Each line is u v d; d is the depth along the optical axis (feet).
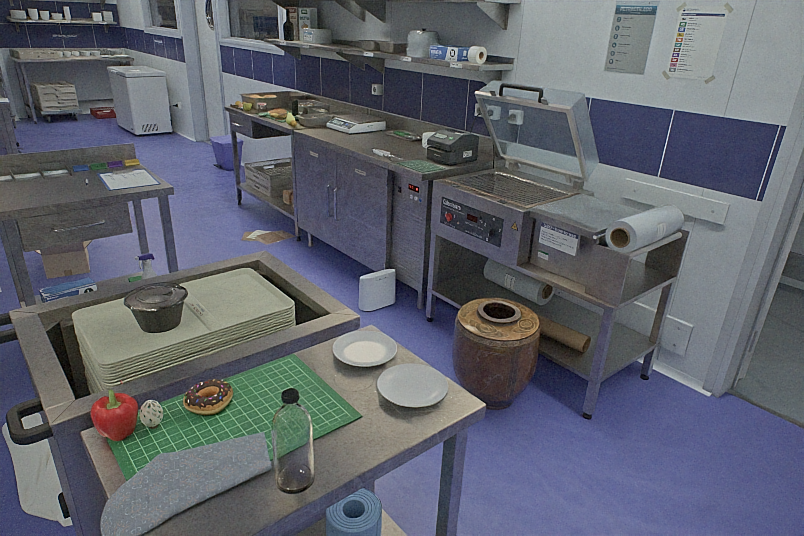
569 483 7.379
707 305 8.983
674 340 9.494
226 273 5.909
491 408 8.677
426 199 10.369
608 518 6.887
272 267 6.206
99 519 4.292
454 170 10.551
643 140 9.152
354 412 3.990
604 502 7.112
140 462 3.488
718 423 8.605
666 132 8.834
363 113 14.703
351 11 13.647
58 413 3.895
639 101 9.051
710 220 8.587
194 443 3.654
